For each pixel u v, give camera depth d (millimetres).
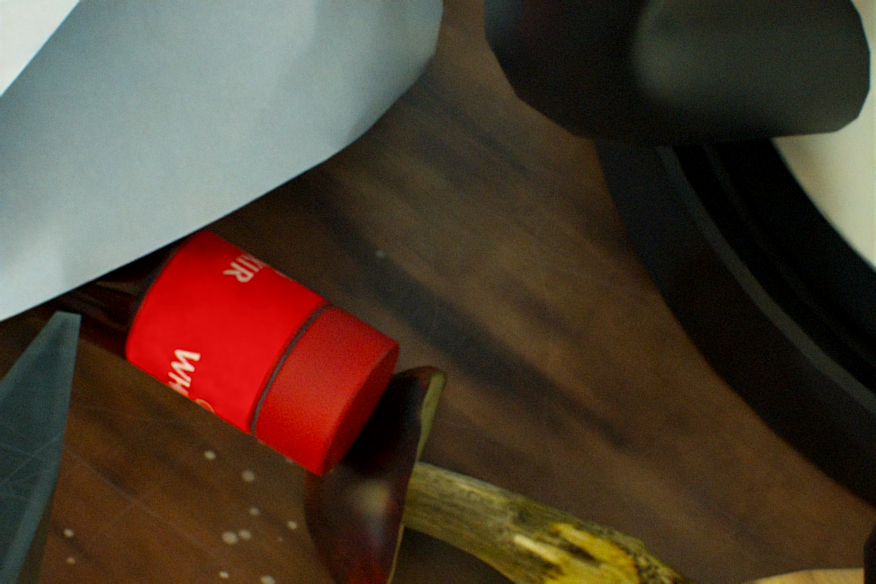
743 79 306
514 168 371
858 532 352
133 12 280
